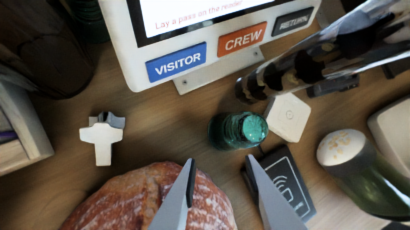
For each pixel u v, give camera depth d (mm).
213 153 297
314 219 333
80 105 255
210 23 205
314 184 341
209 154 295
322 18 391
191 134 291
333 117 371
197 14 189
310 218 316
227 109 312
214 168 294
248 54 327
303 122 330
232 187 299
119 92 270
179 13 179
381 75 423
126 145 265
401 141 407
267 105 333
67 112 249
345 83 357
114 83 270
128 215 187
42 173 234
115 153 260
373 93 410
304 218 312
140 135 271
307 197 318
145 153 270
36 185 231
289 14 256
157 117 280
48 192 234
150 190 209
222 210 225
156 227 83
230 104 314
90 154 251
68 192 239
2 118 198
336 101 378
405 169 371
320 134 357
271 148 325
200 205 209
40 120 240
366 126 393
